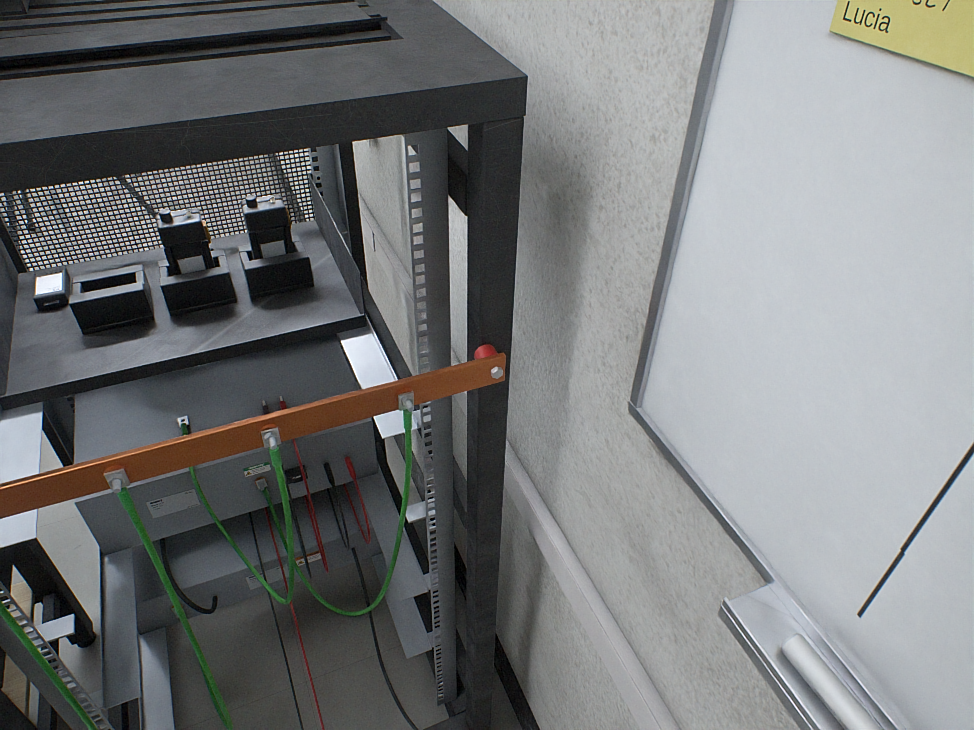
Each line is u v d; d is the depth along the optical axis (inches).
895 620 16.53
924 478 14.81
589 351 28.68
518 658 51.47
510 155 22.35
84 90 19.27
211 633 59.75
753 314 18.41
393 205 52.77
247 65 21.00
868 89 13.81
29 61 21.83
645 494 27.27
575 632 38.63
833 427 16.80
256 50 23.00
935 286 13.52
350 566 64.78
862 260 14.89
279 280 40.35
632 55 21.23
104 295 37.01
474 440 30.96
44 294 38.99
